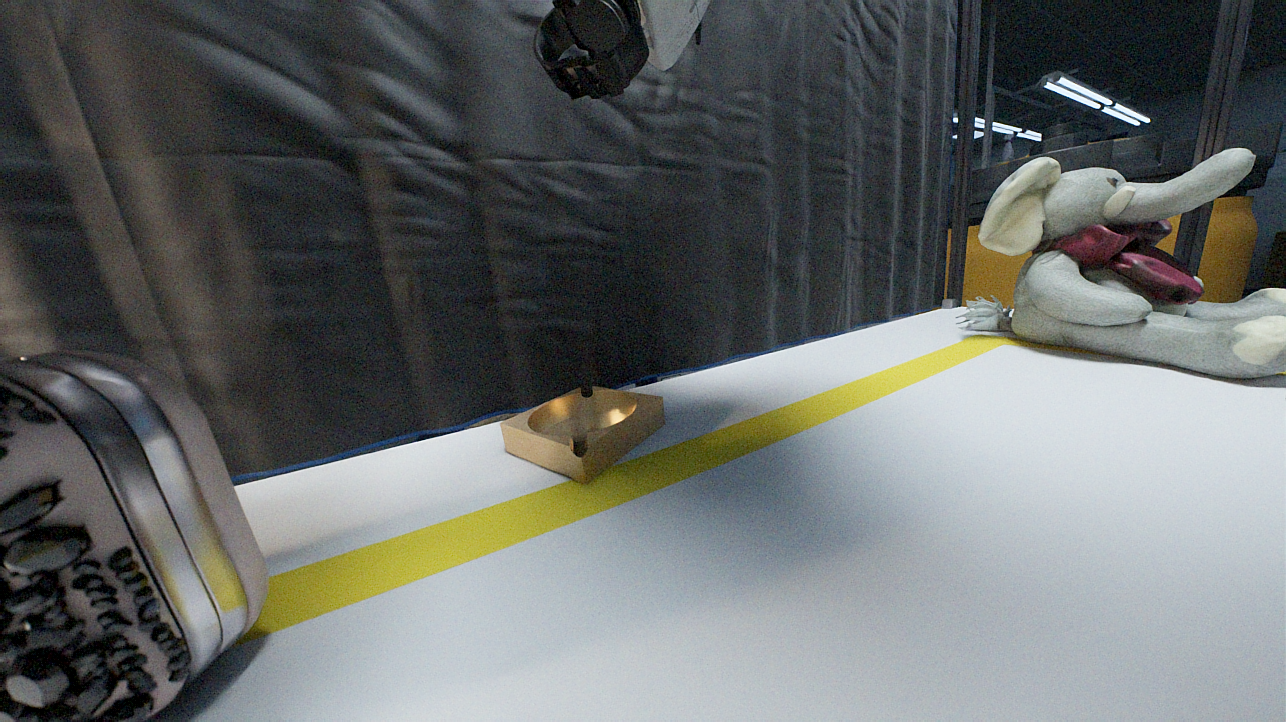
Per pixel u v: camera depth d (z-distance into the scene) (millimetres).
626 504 181
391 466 247
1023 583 111
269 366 240
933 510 150
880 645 99
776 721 85
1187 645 86
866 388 298
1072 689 82
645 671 100
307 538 175
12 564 66
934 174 573
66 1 177
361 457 267
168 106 199
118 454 82
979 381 283
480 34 266
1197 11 2284
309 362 250
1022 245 356
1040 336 351
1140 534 122
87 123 189
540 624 118
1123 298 272
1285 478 136
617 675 100
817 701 88
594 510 178
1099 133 4317
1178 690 78
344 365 264
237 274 225
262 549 168
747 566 134
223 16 202
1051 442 186
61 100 183
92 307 202
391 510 194
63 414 76
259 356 237
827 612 111
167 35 193
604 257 346
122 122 194
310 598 136
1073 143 992
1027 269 364
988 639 96
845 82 443
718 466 207
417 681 102
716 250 398
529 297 317
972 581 114
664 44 260
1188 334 247
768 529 152
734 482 189
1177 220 892
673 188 366
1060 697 80
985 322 436
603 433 214
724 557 140
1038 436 194
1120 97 3765
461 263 296
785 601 117
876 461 192
